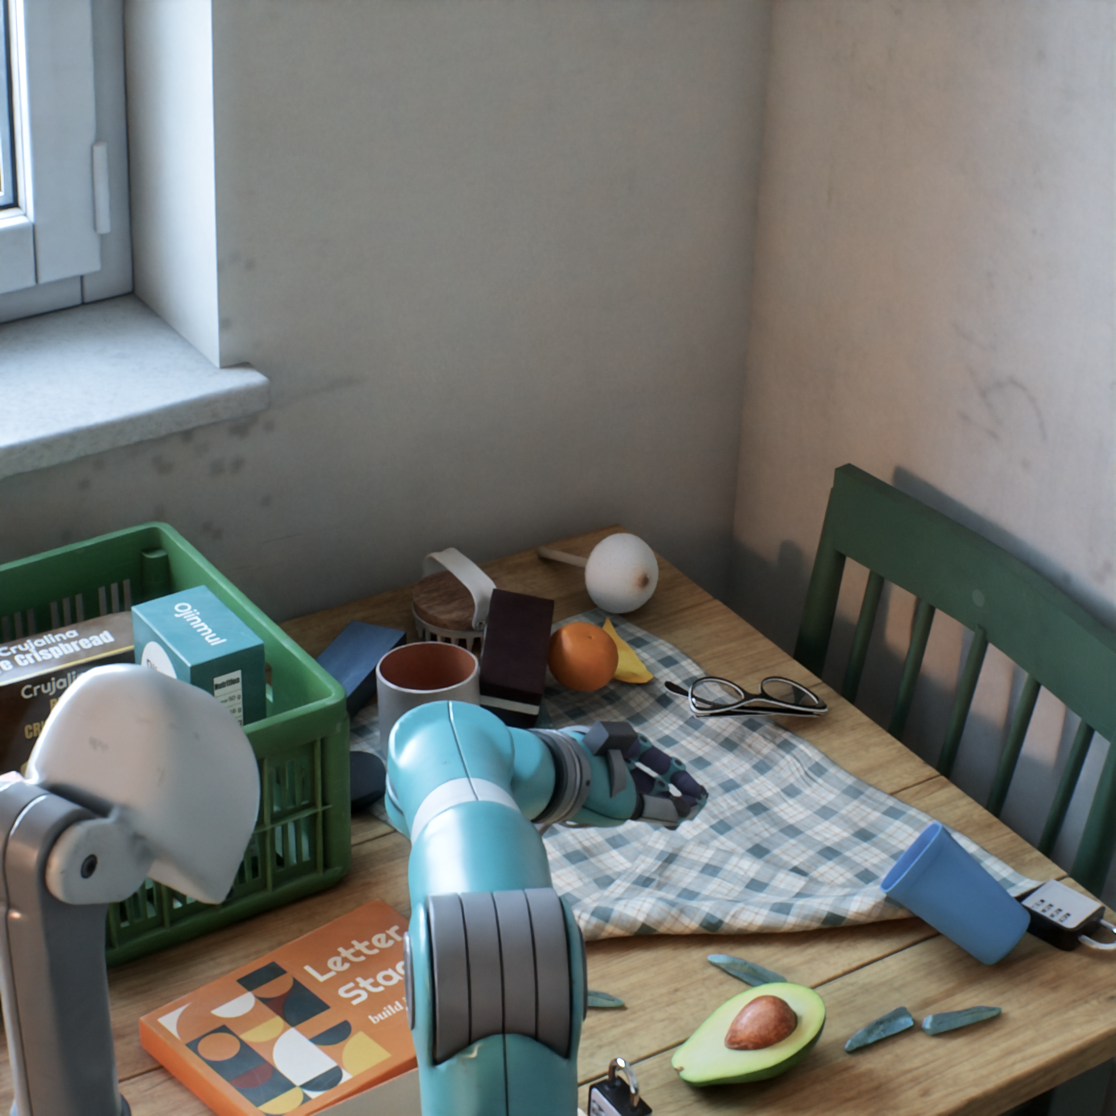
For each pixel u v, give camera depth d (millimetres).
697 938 1802
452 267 2126
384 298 2102
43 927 927
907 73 2051
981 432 2092
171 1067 1653
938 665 2226
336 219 2038
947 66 2005
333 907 1820
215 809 964
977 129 1994
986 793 2210
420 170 2062
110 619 1905
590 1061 1683
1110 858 1955
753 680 2101
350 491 2176
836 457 2281
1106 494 1974
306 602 2205
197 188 1989
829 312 2233
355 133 2010
